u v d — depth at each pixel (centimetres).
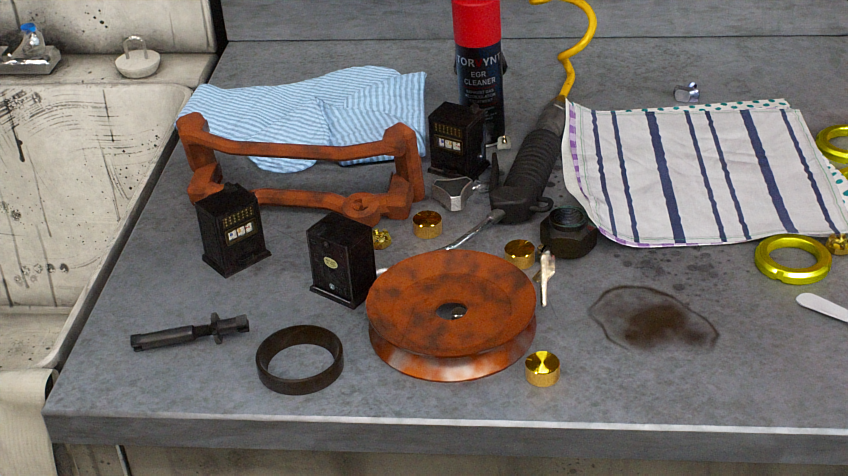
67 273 143.8
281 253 98.7
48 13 132.8
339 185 106.9
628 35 128.1
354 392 84.2
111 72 131.5
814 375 83.1
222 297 94.2
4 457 93.1
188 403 84.2
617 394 82.6
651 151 107.8
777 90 117.0
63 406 84.6
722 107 114.4
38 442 92.6
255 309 92.7
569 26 128.1
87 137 132.5
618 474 85.6
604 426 80.3
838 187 100.5
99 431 84.9
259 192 102.7
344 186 106.7
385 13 129.1
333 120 115.4
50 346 141.5
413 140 98.6
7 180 136.8
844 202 99.2
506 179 101.8
